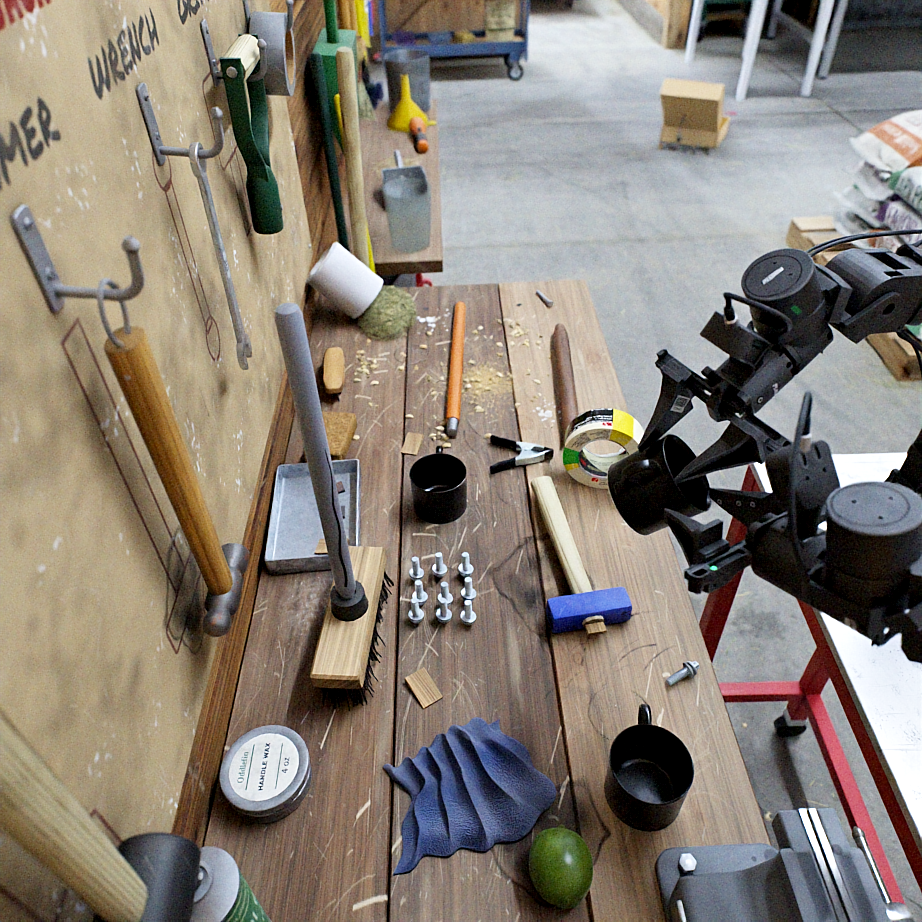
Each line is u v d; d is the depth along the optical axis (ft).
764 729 5.933
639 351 9.947
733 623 6.689
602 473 3.809
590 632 3.098
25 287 1.572
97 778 1.780
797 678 6.262
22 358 1.549
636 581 3.383
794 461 1.685
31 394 1.576
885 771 2.759
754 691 5.439
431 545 3.580
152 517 2.169
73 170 1.800
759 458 2.305
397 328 4.938
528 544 3.567
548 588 3.367
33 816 1.255
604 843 2.548
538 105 17.811
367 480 3.932
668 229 12.651
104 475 1.886
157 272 2.292
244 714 2.945
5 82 1.534
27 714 1.509
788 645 6.503
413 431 4.224
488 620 3.246
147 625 2.101
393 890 2.457
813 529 1.929
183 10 2.639
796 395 9.141
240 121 2.900
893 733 2.827
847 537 1.683
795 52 20.646
